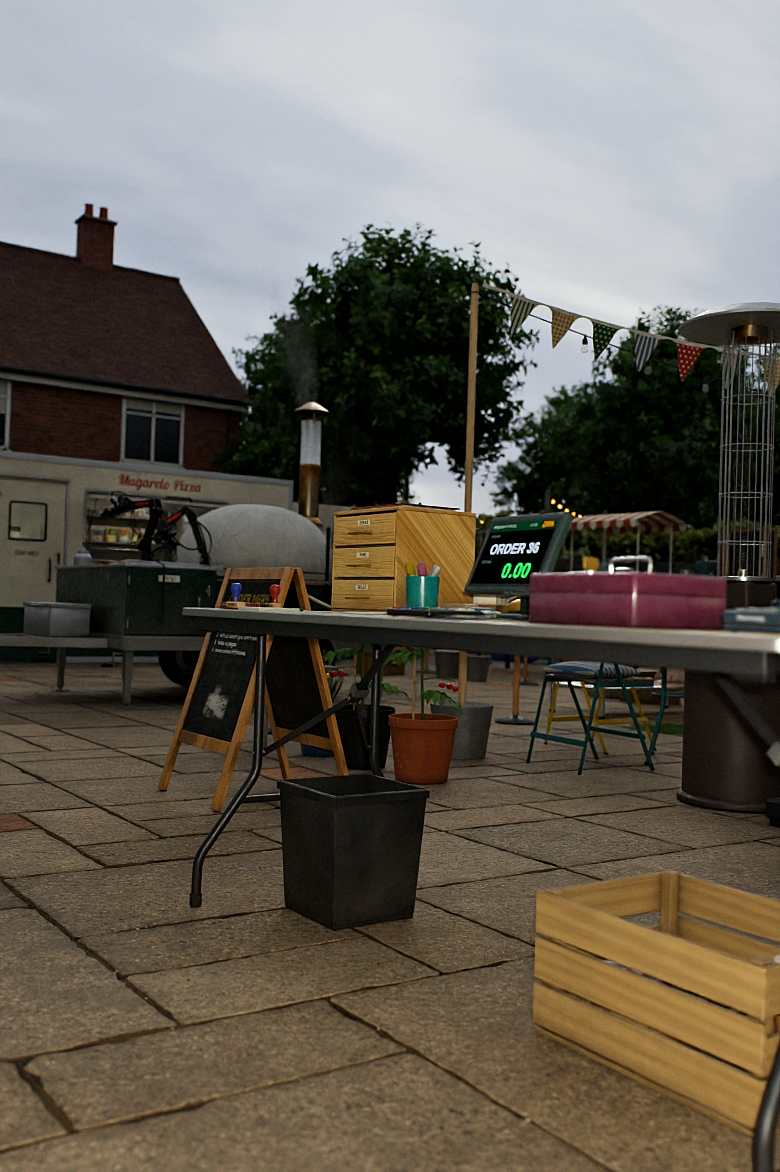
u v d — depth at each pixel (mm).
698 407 31246
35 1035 1955
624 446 32012
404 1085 1801
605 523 14600
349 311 21579
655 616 1620
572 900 2091
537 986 2040
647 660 1545
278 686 4635
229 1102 1720
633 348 32193
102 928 2597
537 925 2046
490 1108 1728
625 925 1868
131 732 6373
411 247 22128
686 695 4637
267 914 2761
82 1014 2060
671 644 1499
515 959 2482
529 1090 1798
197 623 2765
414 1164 1547
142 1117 1669
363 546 2958
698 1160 1586
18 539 12330
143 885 2998
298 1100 1734
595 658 1628
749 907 2082
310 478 9339
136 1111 1678
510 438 23247
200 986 2229
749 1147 1630
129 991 2188
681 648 1496
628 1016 1855
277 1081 1806
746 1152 1614
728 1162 1583
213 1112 1684
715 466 31422
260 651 2866
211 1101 1731
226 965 2362
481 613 2189
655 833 3938
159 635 8012
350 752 5216
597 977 1917
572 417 32977
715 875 3329
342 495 21914
